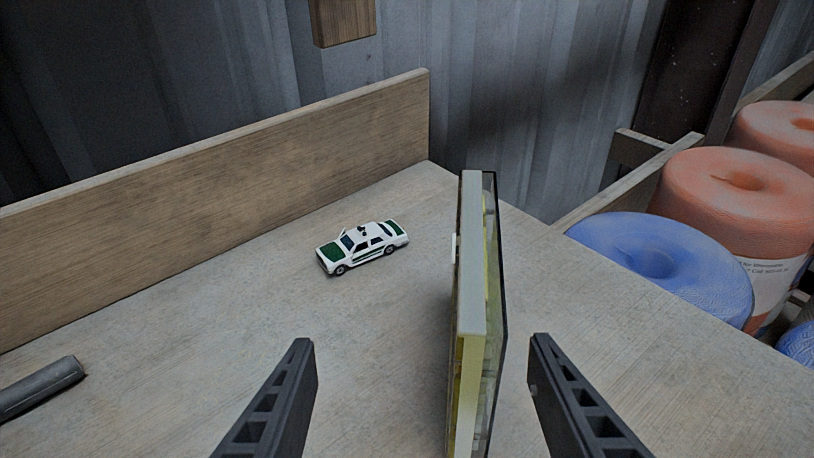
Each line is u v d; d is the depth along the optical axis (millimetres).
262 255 413
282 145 404
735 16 1172
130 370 323
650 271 697
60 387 306
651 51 1296
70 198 318
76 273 343
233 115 612
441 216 449
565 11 990
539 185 1245
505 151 1051
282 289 380
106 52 492
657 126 1430
